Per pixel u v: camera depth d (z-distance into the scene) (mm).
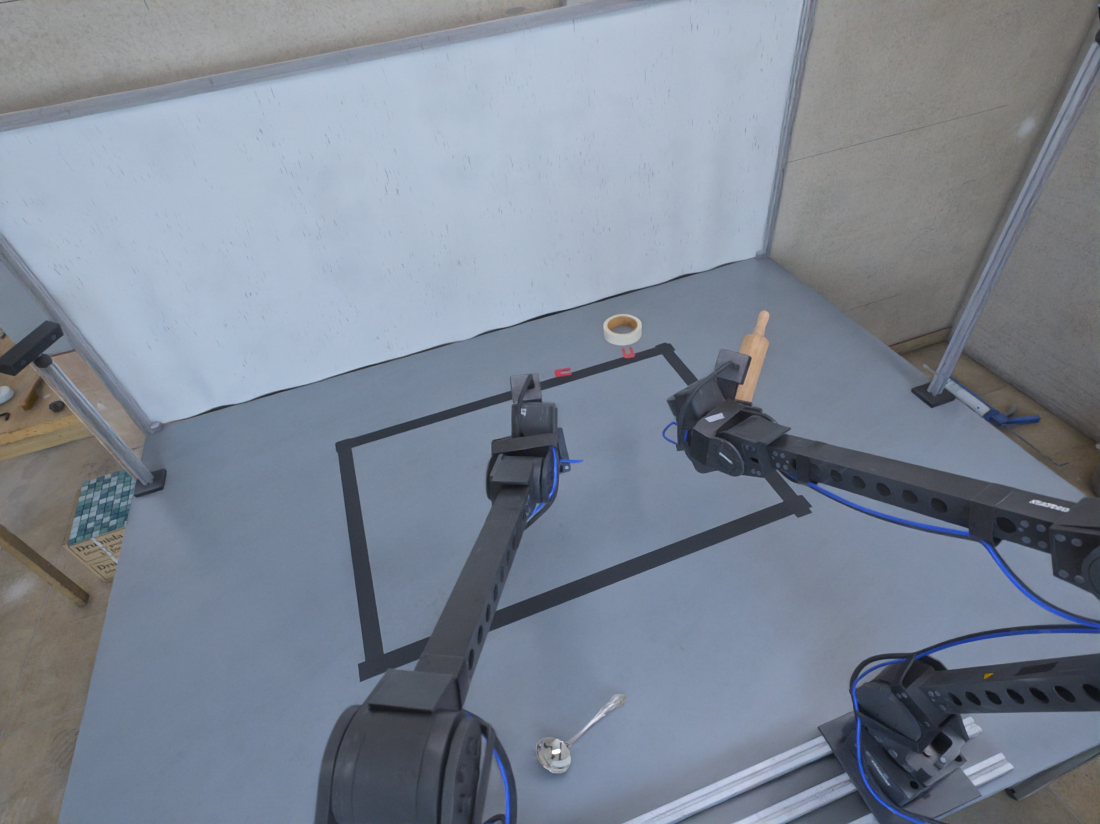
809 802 794
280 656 1041
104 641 1099
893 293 2336
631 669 961
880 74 1705
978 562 1031
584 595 1062
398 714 371
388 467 1336
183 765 930
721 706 908
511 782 483
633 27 1285
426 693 389
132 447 1675
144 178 1176
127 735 972
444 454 1346
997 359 2435
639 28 1290
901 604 992
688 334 1565
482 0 1287
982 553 1042
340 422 1460
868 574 1036
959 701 653
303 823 856
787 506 1152
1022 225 1032
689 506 1176
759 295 1656
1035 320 2243
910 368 1388
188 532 1262
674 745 877
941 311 2508
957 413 1276
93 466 2633
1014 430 2245
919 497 565
